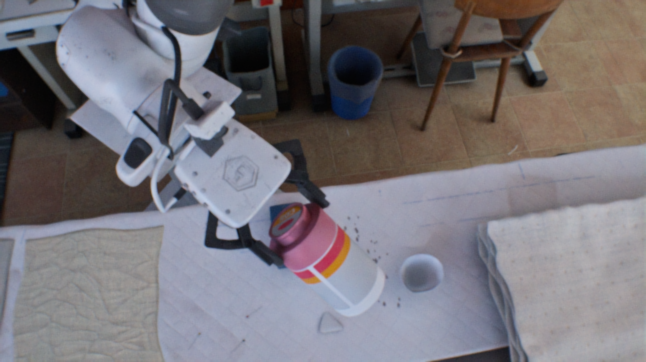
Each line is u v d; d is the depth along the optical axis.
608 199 0.952
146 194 1.911
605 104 2.142
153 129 0.451
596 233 0.855
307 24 1.895
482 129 2.068
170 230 0.914
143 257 0.886
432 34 1.660
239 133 0.499
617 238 0.860
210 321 0.836
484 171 0.980
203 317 0.839
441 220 0.929
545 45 2.302
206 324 0.833
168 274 0.874
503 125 2.079
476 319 0.842
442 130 2.063
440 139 2.042
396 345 0.820
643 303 0.805
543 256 0.824
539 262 0.820
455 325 0.838
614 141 2.050
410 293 0.863
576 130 2.073
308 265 0.509
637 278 0.830
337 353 0.815
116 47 0.455
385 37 2.305
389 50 2.267
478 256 0.896
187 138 0.521
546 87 2.181
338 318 0.841
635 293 0.818
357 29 2.327
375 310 0.847
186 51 0.497
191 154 0.479
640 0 2.480
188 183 0.478
